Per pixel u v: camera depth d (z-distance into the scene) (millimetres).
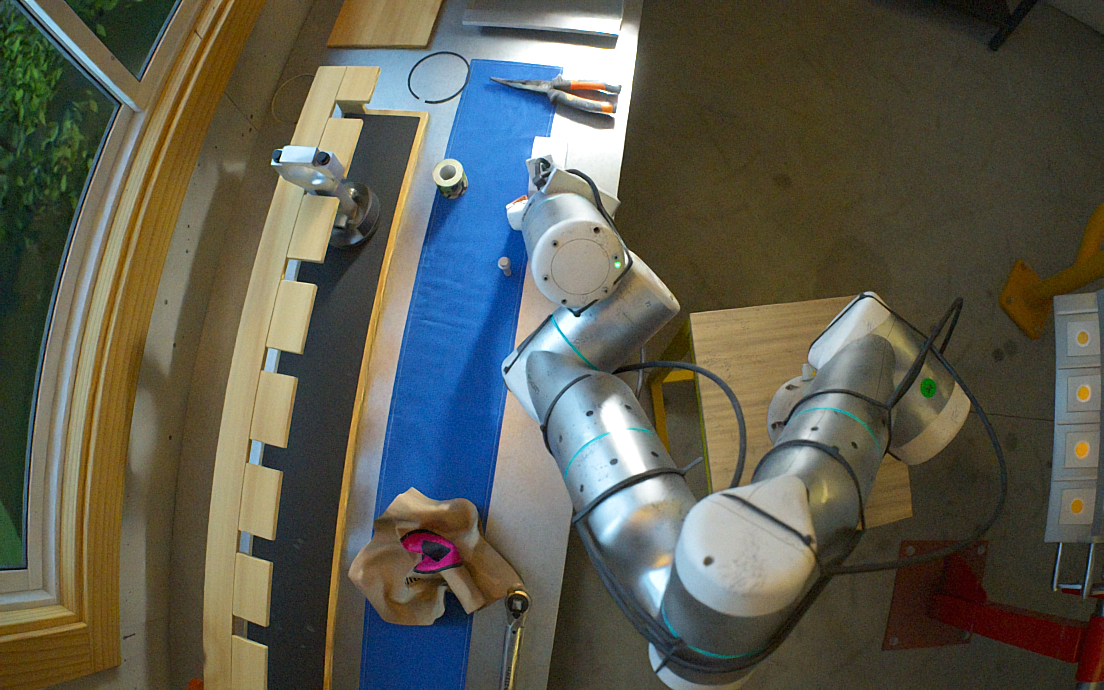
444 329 1010
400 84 1115
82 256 730
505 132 1089
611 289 688
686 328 1156
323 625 883
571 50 1130
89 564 662
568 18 1114
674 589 434
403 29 1132
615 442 589
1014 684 1655
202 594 901
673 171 2073
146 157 782
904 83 2182
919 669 1696
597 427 609
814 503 461
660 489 540
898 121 2139
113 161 765
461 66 1123
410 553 922
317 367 978
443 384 991
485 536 940
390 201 1041
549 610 914
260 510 794
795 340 1108
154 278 828
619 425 608
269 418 824
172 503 937
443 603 835
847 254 2015
